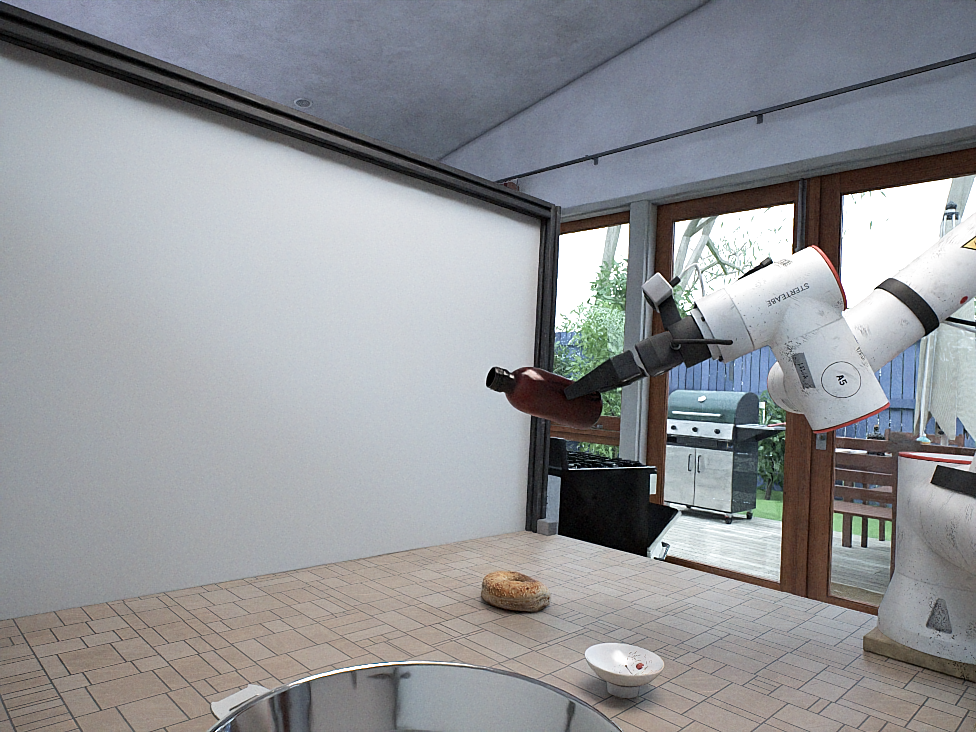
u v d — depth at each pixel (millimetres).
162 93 818
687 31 3349
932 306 744
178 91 810
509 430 1273
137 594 807
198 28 3207
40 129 731
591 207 3716
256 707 454
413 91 3862
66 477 753
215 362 871
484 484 1226
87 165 764
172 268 832
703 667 685
